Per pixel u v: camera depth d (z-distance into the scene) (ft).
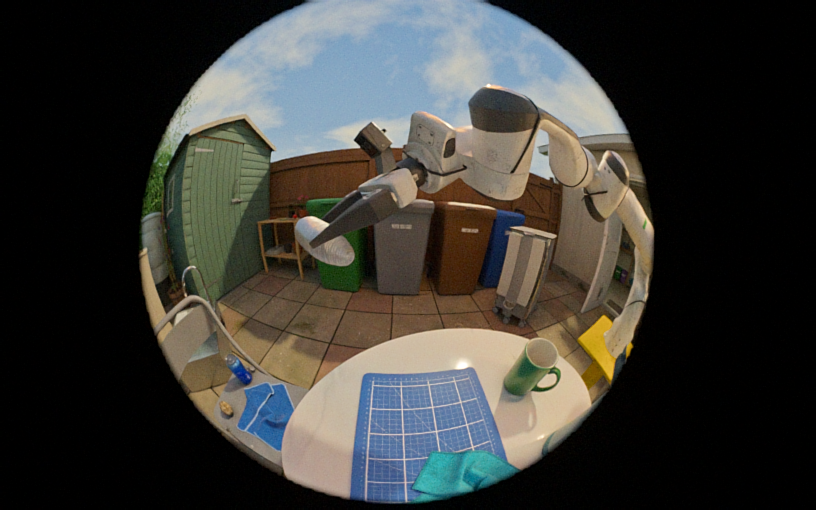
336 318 4.462
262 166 5.904
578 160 0.447
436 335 1.174
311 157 6.717
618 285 3.258
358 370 0.833
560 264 6.980
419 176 0.714
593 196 0.590
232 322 2.984
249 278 5.717
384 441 0.367
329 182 7.072
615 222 2.048
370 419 0.498
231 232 4.550
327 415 0.477
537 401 0.379
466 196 7.133
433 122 0.518
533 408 0.346
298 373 2.383
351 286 5.831
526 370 0.495
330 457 0.211
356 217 0.506
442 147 0.567
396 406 0.592
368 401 0.613
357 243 5.300
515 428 0.275
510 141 0.447
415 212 4.835
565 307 4.017
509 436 0.240
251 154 4.864
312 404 0.519
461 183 6.972
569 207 6.067
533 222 7.224
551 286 5.854
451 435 0.375
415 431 0.430
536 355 0.618
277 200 7.279
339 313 4.709
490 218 4.781
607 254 2.452
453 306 5.274
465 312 4.916
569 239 6.236
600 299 2.884
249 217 5.656
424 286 6.654
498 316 4.507
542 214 6.993
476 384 0.682
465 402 0.572
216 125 2.101
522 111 0.323
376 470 0.177
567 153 0.479
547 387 0.374
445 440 0.350
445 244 5.208
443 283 5.700
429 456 0.260
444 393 0.660
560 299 4.640
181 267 2.379
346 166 6.880
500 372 0.729
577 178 0.534
